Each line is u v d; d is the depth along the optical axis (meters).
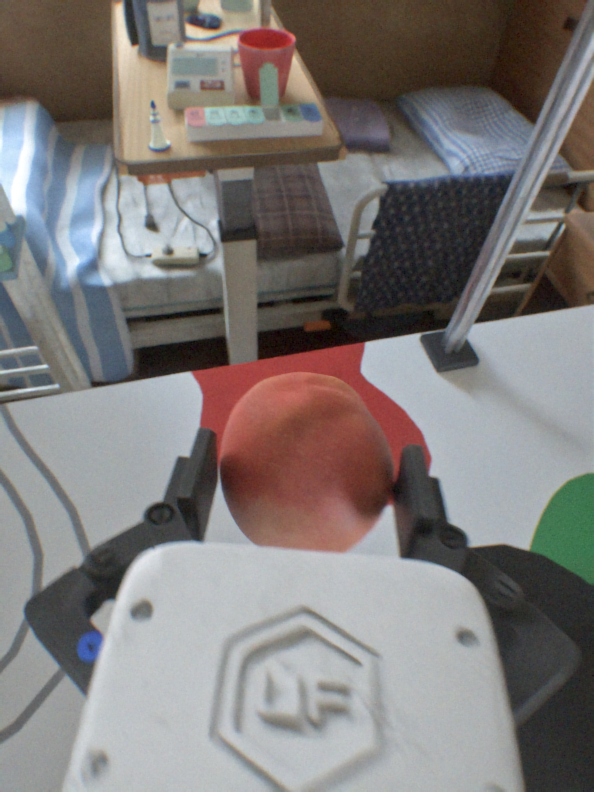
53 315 0.822
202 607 0.127
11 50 1.473
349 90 1.799
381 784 0.098
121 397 0.600
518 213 0.486
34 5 1.397
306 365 0.642
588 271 1.022
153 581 0.133
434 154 1.583
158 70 1.021
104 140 1.530
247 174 0.876
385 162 1.541
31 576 0.476
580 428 0.608
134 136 0.865
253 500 0.192
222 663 0.116
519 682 0.137
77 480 0.536
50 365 0.782
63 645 0.138
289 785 0.096
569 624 0.475
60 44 1.491
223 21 1.195
